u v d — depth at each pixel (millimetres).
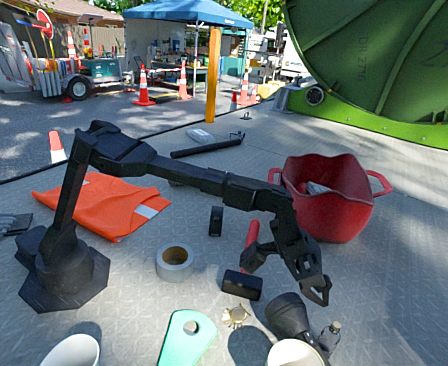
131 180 1114
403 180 1368
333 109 2282
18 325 543
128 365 491
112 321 568
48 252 545
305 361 453
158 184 1104
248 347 546
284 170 1016
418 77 1930
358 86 2188
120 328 556
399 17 1883
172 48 9960
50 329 536
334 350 550
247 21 8323
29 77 5172
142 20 8438
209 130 1806
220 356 524
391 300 677
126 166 413
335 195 747
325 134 1962
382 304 663
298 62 9673
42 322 548
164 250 709
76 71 5937
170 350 511
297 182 1162
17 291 606
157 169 434
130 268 705
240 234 867
